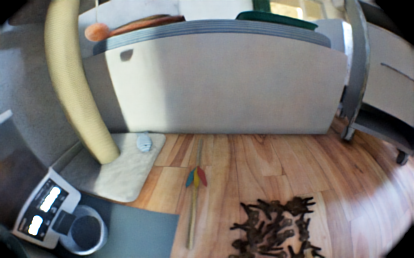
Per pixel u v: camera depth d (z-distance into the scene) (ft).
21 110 0.629
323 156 1.178
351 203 0.601
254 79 1.241
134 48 1.104
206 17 4.986
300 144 1.411
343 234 0.392
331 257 0.261
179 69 1.250
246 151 1.392
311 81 1.139
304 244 0.451
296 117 1.453
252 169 1.160
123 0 1.311
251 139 1.579
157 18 1.057
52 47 0.438
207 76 1.277
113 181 0.984
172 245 0.586
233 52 1.087
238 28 0.995
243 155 1.340
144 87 1.404
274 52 1.022
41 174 0.439
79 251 0.339
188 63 1.202
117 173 1.070
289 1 3.381
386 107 0.671
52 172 0.520
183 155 1.398
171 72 1.276
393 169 0.628
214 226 0.718
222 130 1.692
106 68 1.254
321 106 1.302
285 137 1.564
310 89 1.200
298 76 1.136
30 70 0.596
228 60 1.147
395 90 0.465
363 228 0.328
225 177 1.107
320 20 1.400
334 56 0.870
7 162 0.315
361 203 0.548
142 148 1.314
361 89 0.884
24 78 0.561
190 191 0.998
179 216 0.793
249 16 0.927
